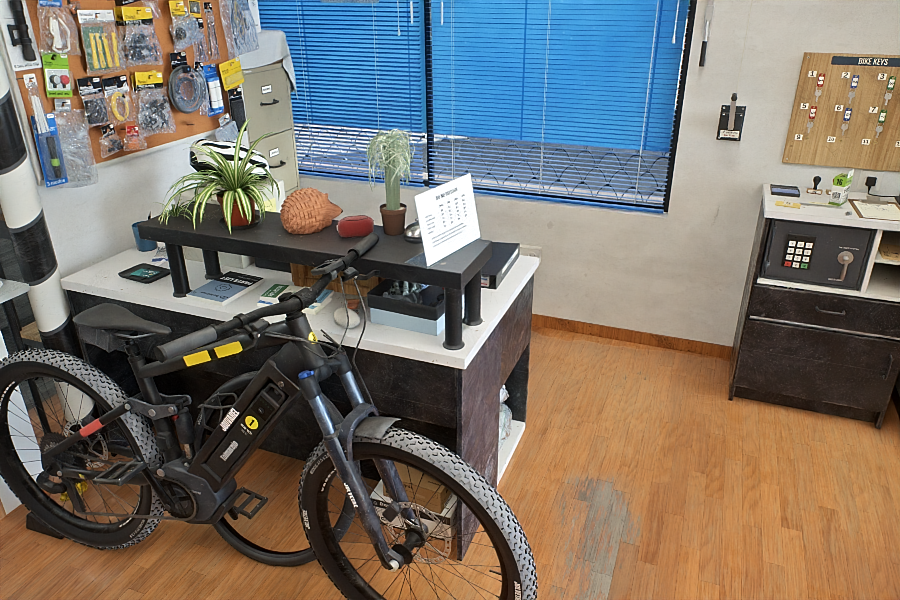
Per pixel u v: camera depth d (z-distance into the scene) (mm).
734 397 3072
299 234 2045
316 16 3558
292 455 2685
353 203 3826
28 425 2445
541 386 3160
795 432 2836
